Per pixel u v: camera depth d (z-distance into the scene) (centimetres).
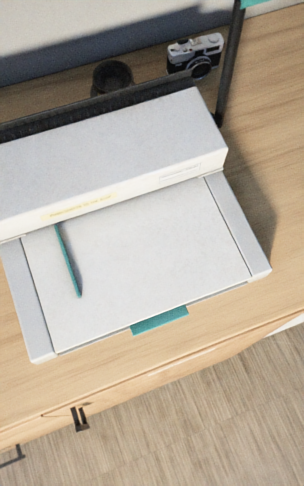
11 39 84.9
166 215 80.2
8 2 78.1
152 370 77.2
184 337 76.5
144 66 97.7
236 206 81.3
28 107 92.8
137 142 77.2
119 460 149.8
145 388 122.9
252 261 77.5
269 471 150.1
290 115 94.1
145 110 79.6
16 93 94.0
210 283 75.8
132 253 77.3
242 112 94.0
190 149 77.0
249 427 154.8
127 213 80.1
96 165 75.2
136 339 76.1
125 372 74.1
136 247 77.8
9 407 71.7
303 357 163.9
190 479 148.5
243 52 99.9
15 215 71.4
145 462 149.9
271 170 89.1
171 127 78.5
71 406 77.6
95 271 75.9
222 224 79.9
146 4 89.3
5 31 82.9
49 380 73.3
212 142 77.6
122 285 75.2
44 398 72.3
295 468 150.7
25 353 74.7
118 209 80.3
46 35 87.0
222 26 102.5
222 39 92.0
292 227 84.7
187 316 77.8
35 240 77.7
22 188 73.2
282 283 80.5
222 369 161.4
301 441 153.7
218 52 93.8
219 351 97.9
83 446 151.0
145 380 91.4
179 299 74.6
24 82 95.1
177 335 76.5
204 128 78.6
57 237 77.1
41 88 94.7
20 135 77.4
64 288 74.7
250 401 157.8
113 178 74.4
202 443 152.5
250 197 86.7
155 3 89.9
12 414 71.3
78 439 151.8
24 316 72.8
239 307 78.7
